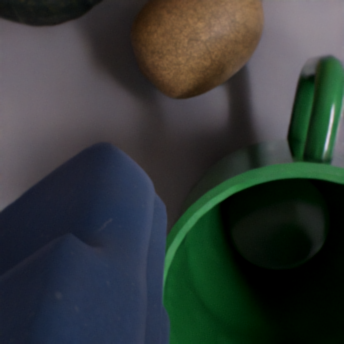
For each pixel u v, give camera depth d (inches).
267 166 6.46
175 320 7.50
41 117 10.35
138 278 2.41
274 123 9.97
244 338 8.89
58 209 2.82
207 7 7.94
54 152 10.45
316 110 6.66
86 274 2.14
